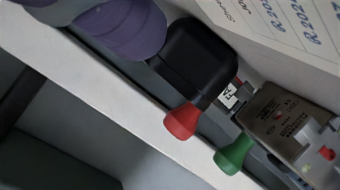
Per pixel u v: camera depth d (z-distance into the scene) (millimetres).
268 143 140
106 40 77
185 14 184
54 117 307
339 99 106
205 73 158
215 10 124
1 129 247
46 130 310
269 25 94
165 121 242
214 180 379
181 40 159
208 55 158
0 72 272
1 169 229
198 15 160
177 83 160
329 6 61
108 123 332
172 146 333
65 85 263
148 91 334
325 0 60
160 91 340
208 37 160
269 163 454
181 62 159
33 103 294
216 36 170
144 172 379
